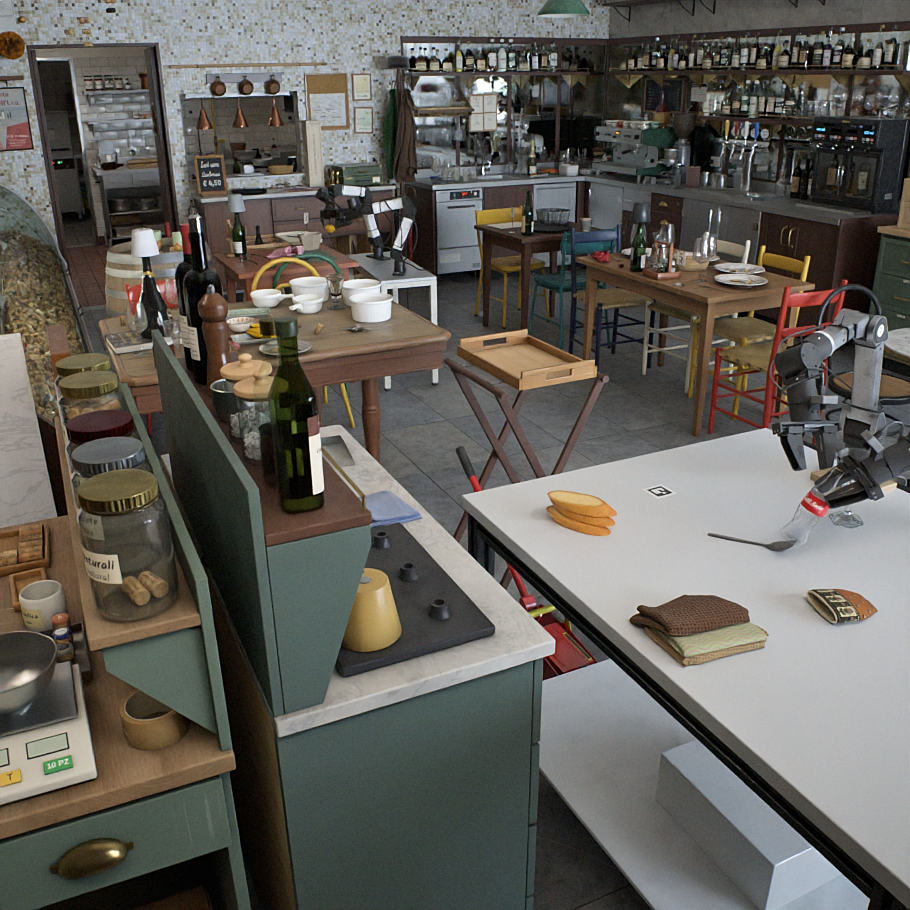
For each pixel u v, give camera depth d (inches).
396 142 300.80
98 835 46.39
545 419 193.54
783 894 67.45
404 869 59.90
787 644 59.99
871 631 61.17
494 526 77.07
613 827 76.05
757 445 92.46
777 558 70.77
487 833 62.22
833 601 62.59
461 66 312.97
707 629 59.17
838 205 243.94
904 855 43.19
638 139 300.90
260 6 282.55
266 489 51.62
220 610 64.70
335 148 309.38
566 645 108.05
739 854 68.93
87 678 53.80
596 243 230.10
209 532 62.25
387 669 54.91
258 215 288.42
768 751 50.42
